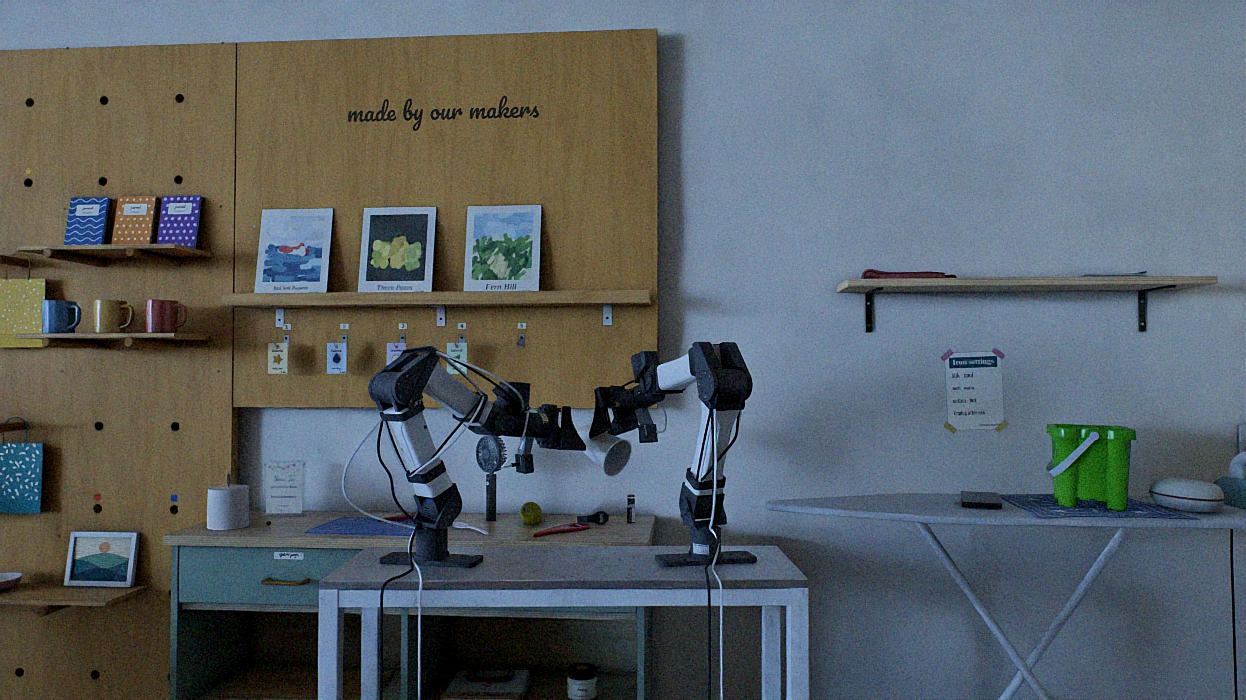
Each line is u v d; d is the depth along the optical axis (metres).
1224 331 2.241
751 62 2.363
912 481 2.298
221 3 2.496
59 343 2.268
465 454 2.401
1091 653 2.248
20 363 2.459
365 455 2.425
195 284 2.422
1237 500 2.036
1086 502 2.071
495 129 2.361
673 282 2.365
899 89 2.327
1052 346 2.276
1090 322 2.270
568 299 2.233
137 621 2.410
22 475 2.414
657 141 2.339
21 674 2.451
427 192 2.372
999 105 2.304
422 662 2.164
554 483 2.378
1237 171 2.249
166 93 2.443
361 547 2.030
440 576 1.584
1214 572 2.228
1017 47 2.304
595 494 2.368
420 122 2.379
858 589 2.302
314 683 2.236
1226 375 2.238
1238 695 2.215
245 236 2.413
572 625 2.352
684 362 1.751
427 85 2.380
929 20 2.325
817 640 2.308
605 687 2.240
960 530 2.284
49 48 2.477
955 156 2.310
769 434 2.332
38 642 2.433
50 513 2.440
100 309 2.288
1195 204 2.255
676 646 2.339
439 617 2.309
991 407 2.284
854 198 2.330
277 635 2.421
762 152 2.354
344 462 2.430
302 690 2.187
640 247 2.319
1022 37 2.303
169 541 2.070
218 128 2.428
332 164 2.397
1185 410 2.244
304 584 2.060
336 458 2.432
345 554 2.053
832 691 2.301
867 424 2.311
